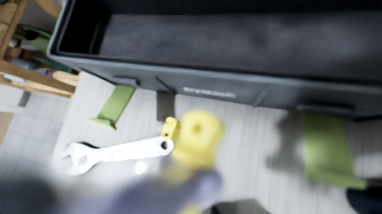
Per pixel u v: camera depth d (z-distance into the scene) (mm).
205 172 68
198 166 68
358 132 184
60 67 836
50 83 684
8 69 559
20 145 1494
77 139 278
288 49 158
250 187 198
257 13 175
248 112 217
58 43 189
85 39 217
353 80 109
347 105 137
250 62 165
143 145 237
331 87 108
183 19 197
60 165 275
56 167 276
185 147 75
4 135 1571
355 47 145
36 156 1422
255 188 196
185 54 186
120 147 243
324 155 128
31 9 775
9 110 1481
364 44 143
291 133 199
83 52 217
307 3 152
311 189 183
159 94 257
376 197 144
